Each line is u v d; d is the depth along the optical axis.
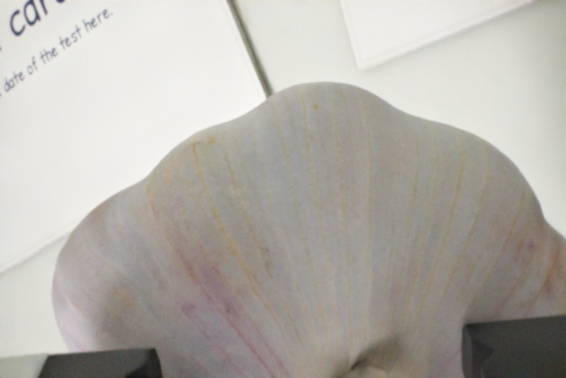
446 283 0.095
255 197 0.098
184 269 0.097
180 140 0.210
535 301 0.100
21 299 0.236
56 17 0.227
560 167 0.171
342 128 0.100
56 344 0.231
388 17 0.185
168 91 0.211
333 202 0.096
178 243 0.098
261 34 0.202
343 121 0.100
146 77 0.214
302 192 0.097
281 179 0.098
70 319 0.105
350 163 0.097
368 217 0.095
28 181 0.232
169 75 0.211
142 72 0.215
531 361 0.083
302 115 0.102
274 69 0.200
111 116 0.219
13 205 0.234
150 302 0.100
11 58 0.234
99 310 0.102
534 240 0.101
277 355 0.094
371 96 0.106
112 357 0.090
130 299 0.100
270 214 0.096
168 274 0.099
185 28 0.209
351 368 0.095
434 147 0.103
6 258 0.236
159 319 0.099
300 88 0.107
